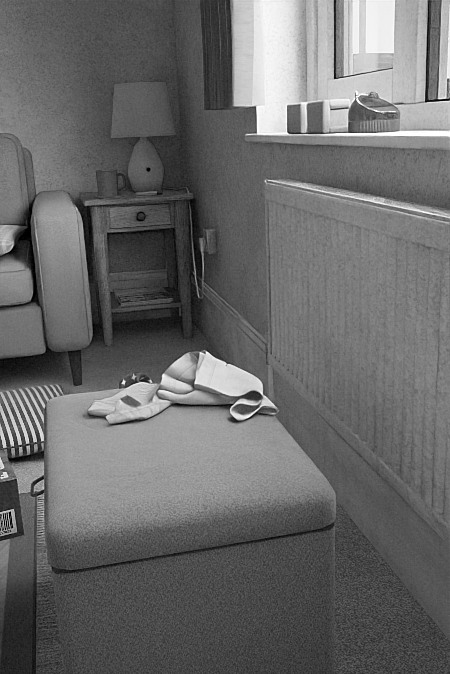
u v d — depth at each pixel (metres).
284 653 1.002
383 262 1.140
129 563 0.911
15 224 2.787
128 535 0.896
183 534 0.913
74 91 3.019
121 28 2.997
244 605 0.966
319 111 1.503
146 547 0.906
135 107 2.810
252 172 2.125
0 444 1.854
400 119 1.522
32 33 2.926
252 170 2.123
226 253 2.551
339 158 1.488
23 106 2.989
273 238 1.686
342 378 1.362
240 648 0.983
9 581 1.403
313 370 1.525
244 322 2.372
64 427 1.172
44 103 3.004
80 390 2.443
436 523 1.049
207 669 0.979
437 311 0.997
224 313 2.611
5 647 1.222
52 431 1.173
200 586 0.943
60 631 0.925
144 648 0.948
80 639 0.923
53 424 1.200
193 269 3.193
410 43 1.449
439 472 1.030
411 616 1.265
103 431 1.139
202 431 1.120
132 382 2.049
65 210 2.296
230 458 1.026
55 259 2.298
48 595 1.366
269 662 1.000
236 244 2.398
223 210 2.528
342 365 1.355
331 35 1.887
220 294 2.713
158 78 3.081
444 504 1.024
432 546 1.225
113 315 3.283
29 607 1.324
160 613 0.940
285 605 0.982
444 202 1.110
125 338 3.029
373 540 1.473
